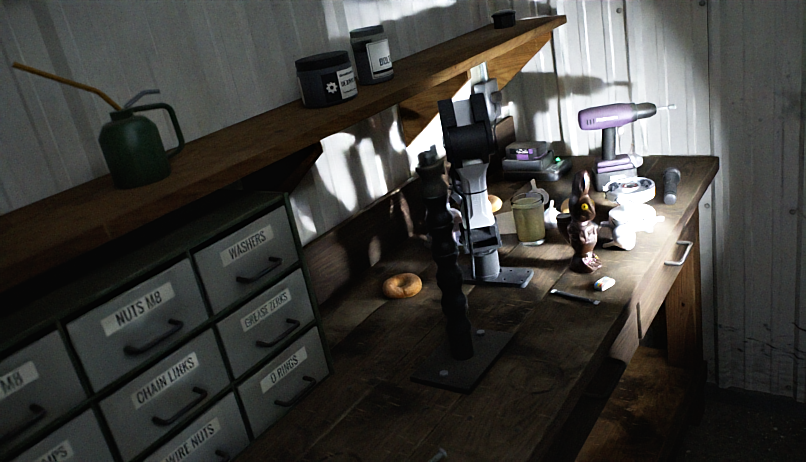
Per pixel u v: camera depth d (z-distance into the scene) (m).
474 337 1.270
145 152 0.986
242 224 1.205
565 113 2.184
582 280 1.423
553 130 2.252
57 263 0.810
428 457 1.007
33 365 0.806
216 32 1.302
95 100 1.115
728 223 2.060
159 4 1.202
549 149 2.284
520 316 1.335
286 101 1.462
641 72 2.015
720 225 2.058
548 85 2.198
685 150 2.044
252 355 1.091
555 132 2.251
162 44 1.212
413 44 1.844
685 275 2.022
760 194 1.977
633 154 1.975
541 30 1.878
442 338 1.311
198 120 1.283
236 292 1.056
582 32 2.066
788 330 2.093
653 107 1.784
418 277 1.526
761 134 1.911
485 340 1.253
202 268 1.000
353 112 1.240
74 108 1.081
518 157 2.066
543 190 1.840
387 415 1.119
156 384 0.947
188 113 1.266
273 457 1.071
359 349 1.327
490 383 1.149
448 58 1.620
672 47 1.947
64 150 1.079
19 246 0.826
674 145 2.055
